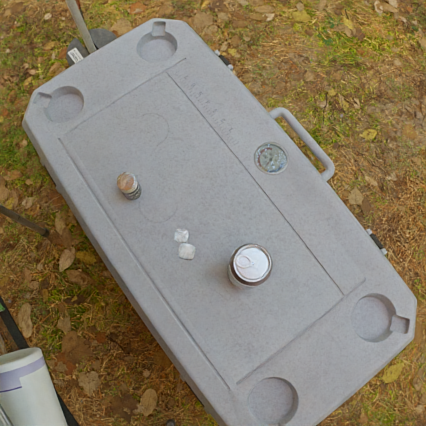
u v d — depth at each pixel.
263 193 0.721
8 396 0.504
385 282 0.678
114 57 0.794
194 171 0.728
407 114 1.294
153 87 0.775
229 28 1.373
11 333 0.615
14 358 0.550
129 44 0.804
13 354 0.585
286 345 0.650
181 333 0.652
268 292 0.672
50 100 0.782
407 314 0.662
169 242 0.693
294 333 0.654
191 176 0.725
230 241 0.695
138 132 0.748
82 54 1.288
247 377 0.634
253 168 0.731
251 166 0.732
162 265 0.682
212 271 0.681
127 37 0.809
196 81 0.779
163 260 0.684
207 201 0.713
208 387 0.629
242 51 1.348
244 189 0.720
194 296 0.669
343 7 1.418
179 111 0.761
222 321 0.658
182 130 0.750
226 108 0.763
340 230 0.702
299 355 0.644
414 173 1.238
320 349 0.647
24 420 0.504
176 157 0.735
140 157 0.734
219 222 0.703
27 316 1.097
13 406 0.503
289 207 0.712
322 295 0.671
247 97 0.771
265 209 0.711
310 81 1.319
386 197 1.212
